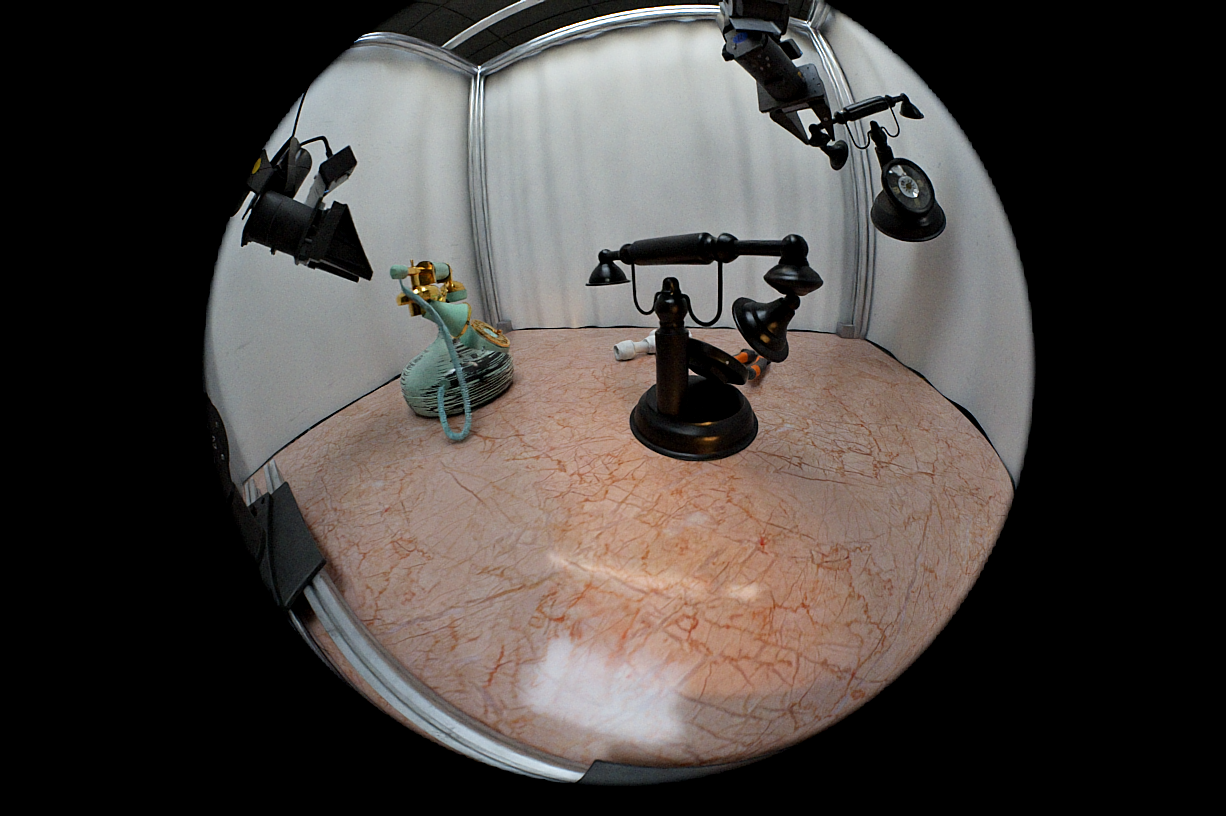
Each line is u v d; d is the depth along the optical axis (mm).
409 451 277
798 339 572
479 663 82
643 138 562
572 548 170
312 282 306
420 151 487
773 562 138
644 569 152
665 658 93
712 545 162
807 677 55
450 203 640
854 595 91
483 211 728
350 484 206
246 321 152
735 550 154
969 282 165
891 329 442
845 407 291
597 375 467
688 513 193
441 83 435
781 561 137
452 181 625
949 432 178
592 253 726
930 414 224
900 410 254
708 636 101
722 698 62
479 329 396
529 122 606
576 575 149
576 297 790
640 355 544
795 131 253
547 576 148
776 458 234
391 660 55
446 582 132
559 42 440
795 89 173
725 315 703
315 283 314
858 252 488
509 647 97
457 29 512
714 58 398
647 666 89
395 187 453
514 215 746
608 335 707
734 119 474
